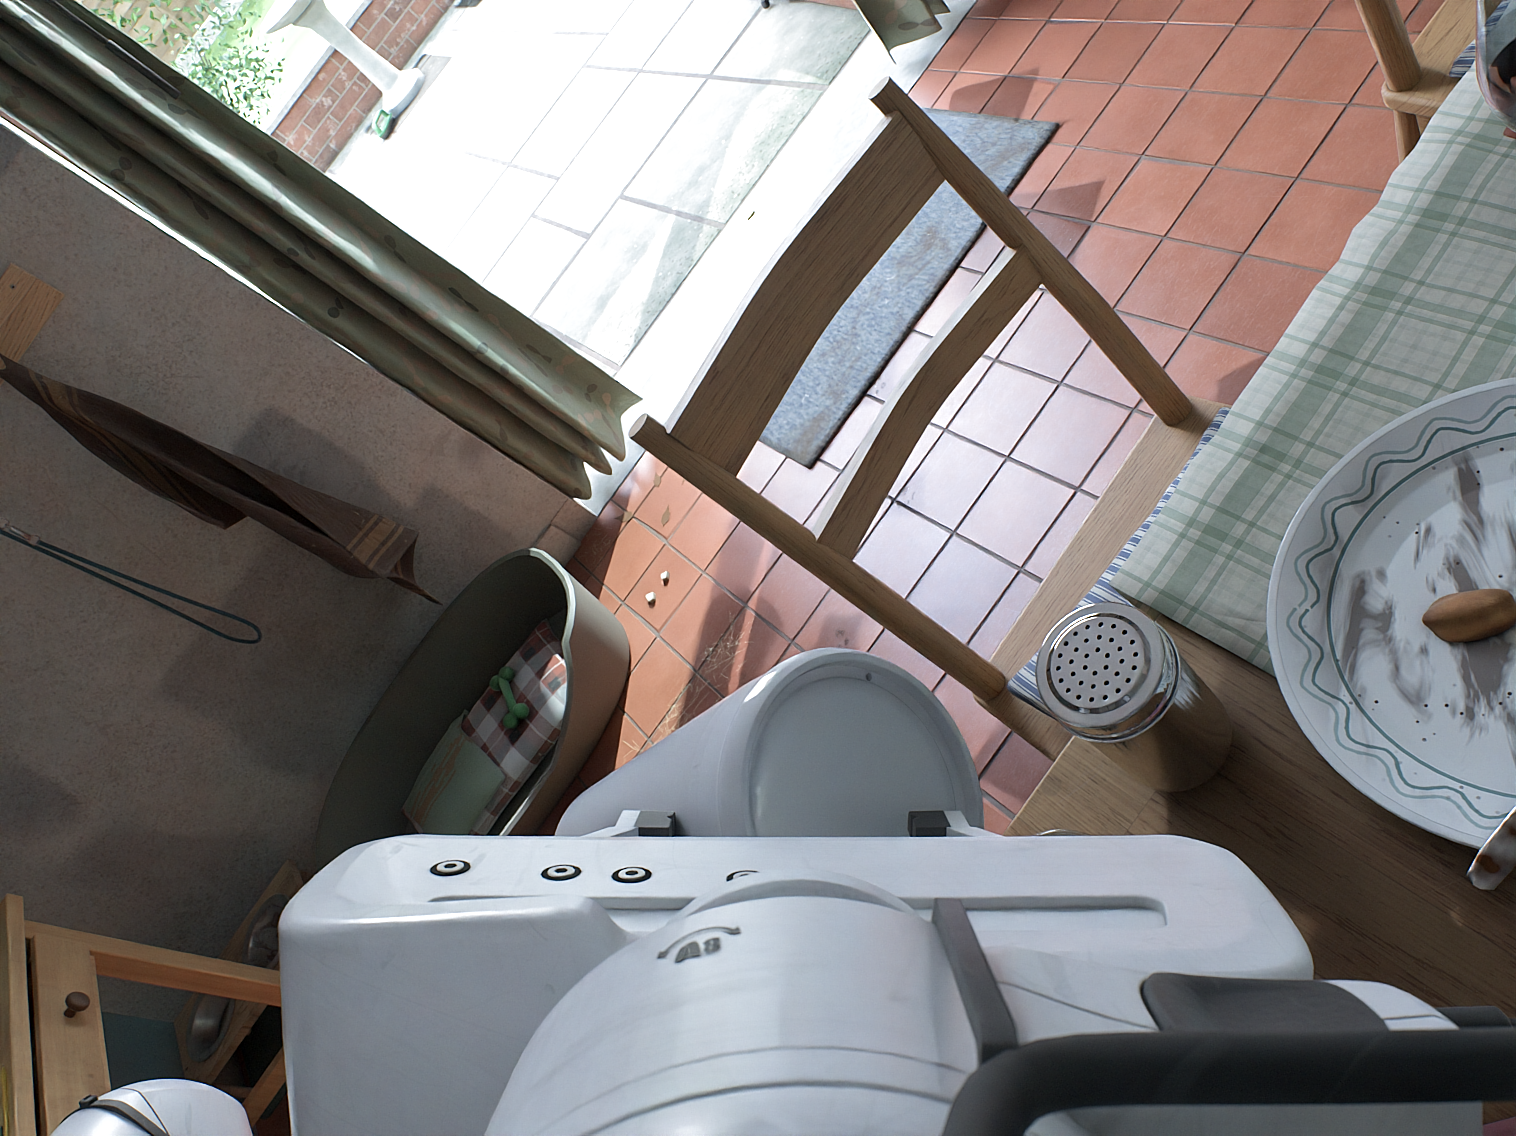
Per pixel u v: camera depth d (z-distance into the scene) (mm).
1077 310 947
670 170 2945
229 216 1831
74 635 1851
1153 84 1938
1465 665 521
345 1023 172
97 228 1630
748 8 3124
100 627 1871
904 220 875
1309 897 524
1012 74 2208
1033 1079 87
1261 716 579
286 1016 179
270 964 2080
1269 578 602
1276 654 565
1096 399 1695
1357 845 522
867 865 223
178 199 1708
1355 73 1668
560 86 3766
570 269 3041
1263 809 557
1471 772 495
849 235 859
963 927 125
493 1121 124
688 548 2147
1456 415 565
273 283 1809
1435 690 524
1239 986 137
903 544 1805
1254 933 187
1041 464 1703
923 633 961
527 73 4048
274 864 2268
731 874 217
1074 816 619
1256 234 1649
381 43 5138
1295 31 1786
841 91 2578
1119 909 206
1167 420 1043
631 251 2866
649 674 2048
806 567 905
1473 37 1030
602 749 2033
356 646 2178
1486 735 501
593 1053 114
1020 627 1048
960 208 2101
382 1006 171
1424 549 557
